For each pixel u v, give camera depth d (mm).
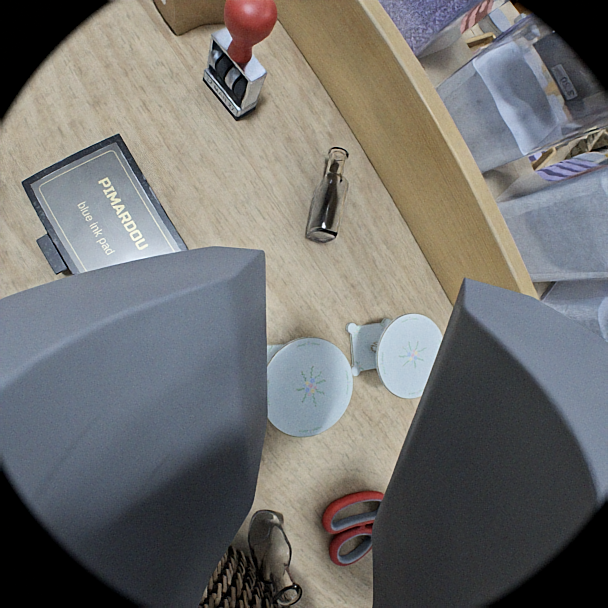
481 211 242
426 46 283
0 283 189
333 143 291
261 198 263
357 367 289
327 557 278
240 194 257
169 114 236
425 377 246
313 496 274
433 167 252
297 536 267
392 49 212
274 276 266
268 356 257
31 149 196
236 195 255
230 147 254
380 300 307
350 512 289
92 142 214
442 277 326
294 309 272
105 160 204
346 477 288
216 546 66
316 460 276
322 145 287
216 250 63
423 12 245
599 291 311
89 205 200
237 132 257
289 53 276
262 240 263
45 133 200
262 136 265
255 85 218
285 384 201
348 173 296
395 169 286
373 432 300
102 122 216
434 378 51
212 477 56
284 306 269
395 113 247
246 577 204
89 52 210
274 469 261
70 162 195
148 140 230
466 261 287
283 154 272
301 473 271
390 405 308
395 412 310
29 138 195
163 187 234
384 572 61
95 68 213
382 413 304
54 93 201
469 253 278
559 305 336
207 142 247
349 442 290
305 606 268
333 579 280
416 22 257
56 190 192
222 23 252
